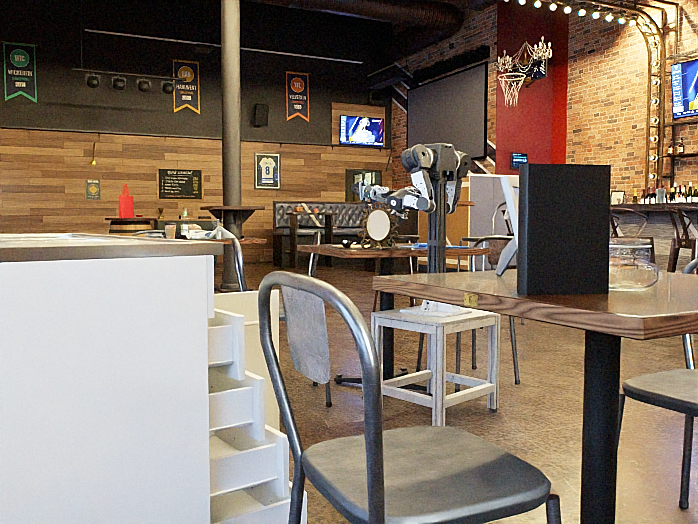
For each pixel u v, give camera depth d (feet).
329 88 46.447
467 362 13.151
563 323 3.388
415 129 45.359
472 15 39.390
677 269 20.848
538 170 3.792
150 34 34.583
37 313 3.770
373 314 9.570
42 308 3.785
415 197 8.934
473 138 39.282
